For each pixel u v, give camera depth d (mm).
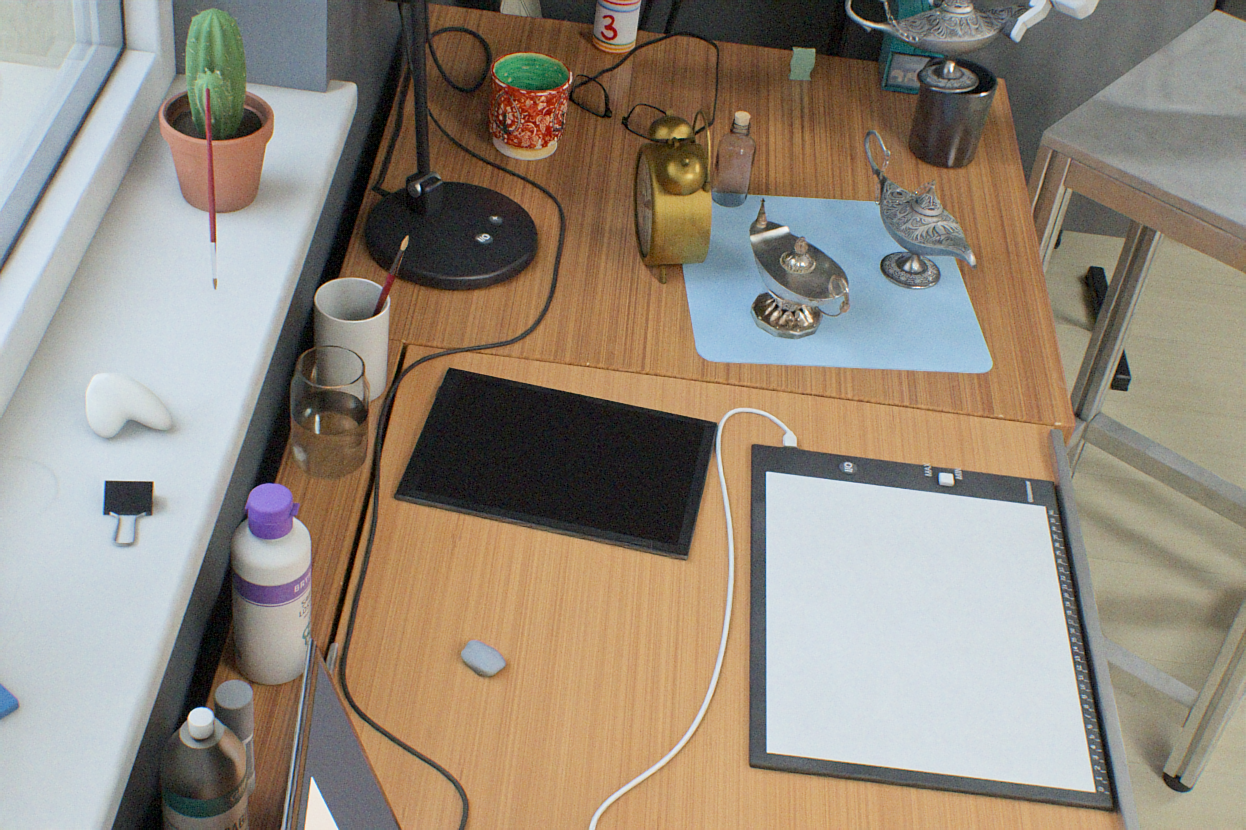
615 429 1588
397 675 1354
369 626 1388
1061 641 1449
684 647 1409
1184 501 2799
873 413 1657
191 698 1375
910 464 1596
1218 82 2171
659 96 2052
